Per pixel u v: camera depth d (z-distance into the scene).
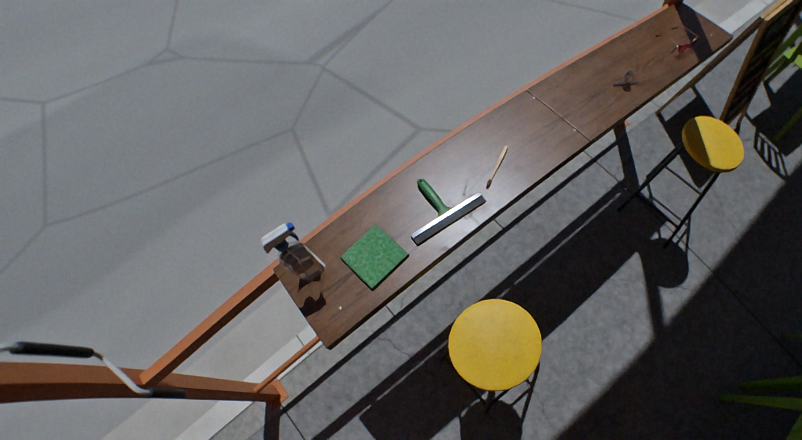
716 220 2.149
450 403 1.834
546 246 2.092
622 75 1.283
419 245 1.064
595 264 2.058
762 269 2.047
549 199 2.186
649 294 2.002
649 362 1.886
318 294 1.020
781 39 1.846
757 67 1.881
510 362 1.207
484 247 2.092
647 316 1.964
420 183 1.102
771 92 2.522
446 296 2.006
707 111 2.436
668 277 2.033
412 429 1.794
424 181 1.105
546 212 2.159
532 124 1.200
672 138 2.346
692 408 1.805
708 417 1.787
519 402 1.834
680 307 1.977
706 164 1.466
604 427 1.788
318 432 1.784
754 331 1.927
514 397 1.842
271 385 1.810
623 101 1.239
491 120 1.205
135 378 0.957
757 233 2.123
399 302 1.997
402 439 1.779
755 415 1.781
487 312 1.259
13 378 0.688
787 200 2.204
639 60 1.314
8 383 0.676
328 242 1.070
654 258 2.069
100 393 0.864
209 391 1.281
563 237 2.109
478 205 1.096
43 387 0.732
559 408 1.822
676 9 1.433
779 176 2.265
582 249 2.086
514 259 2.069
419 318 1.969
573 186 2.215
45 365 0.754
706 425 1.775
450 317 1.970
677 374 1.863
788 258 2.070
